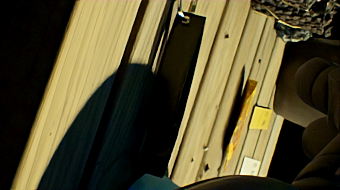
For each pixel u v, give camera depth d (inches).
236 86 21.94
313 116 28.84
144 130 14.71
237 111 22.45
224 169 22.87
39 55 10.24
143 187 14.42
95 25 11.07
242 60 21.75
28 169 10.24
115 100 12.83
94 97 11.80
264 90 26.78
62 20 10.28
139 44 13.10
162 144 14.46
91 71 11.40
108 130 12.82
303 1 16.26
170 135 14.39
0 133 10.13
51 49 10.23
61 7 10.31
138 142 14.55
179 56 14.07
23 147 10.06
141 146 14.80
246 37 21.42
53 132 10.69
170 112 14.01
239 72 21.81
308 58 28.76
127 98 13.27
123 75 12.88
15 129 10.10
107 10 11.35
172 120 14.00
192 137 18.56
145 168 14.32
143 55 13.45
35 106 10.13
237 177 6.61
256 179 6.64
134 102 13.68
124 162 14.07
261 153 30.20
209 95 19.06
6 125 10.13
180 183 18.67
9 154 10.05
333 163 7.23
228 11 18.56
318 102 9.61
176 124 14.53
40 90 10.16
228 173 24.50
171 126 14.01
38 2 10.38
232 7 18.84
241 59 21.58
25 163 10.11
